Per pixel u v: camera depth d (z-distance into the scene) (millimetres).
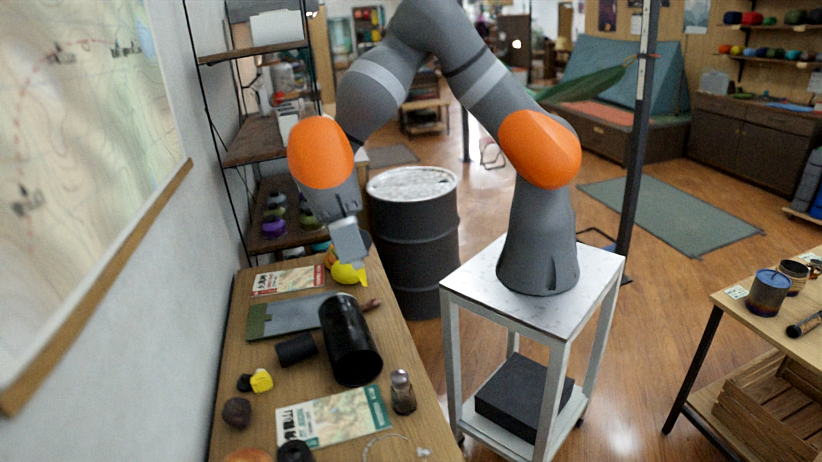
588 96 2533
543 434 1067
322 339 906
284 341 827
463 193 3728
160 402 543
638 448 1385
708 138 3835
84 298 409
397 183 2131
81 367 390
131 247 550
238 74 1714
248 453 594
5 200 329
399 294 2164
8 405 285
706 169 3925
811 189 2648
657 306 2127
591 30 5879
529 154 864
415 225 1944
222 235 1155
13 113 356
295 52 4821
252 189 1832
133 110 643
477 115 920
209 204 1075
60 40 448
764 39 3413
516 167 918
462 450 1472
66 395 358
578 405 1378
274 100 3299
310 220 1378
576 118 4603
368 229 2288
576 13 9939
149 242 642
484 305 1022
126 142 601
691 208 3146
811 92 3127
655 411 1525
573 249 1048
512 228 1045
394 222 1954
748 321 1003
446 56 840
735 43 3709
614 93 4793
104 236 489
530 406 1290
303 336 839
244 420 666
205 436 667
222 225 1177
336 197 734
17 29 380
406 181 2148
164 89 818
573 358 1862
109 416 415
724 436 1174
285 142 1231
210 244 1014
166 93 828
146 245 628
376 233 2077
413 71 873
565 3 10304
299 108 1486
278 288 1088
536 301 1010
